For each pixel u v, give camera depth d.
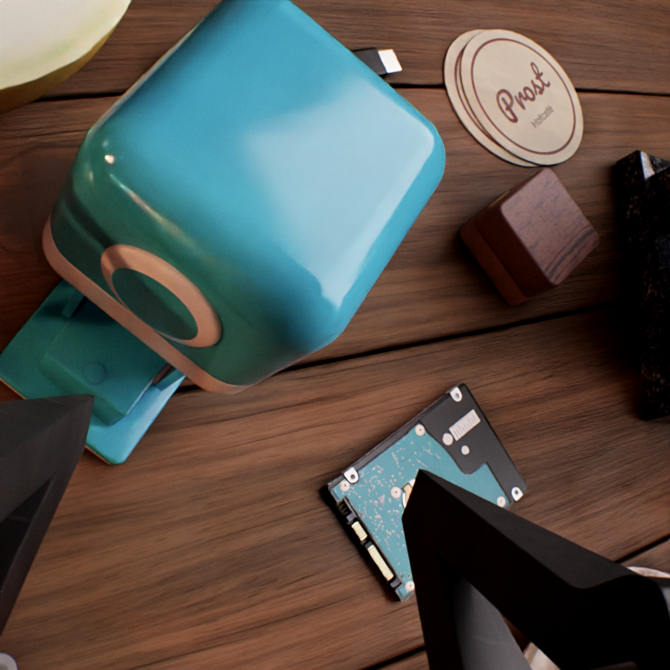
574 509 0.481
